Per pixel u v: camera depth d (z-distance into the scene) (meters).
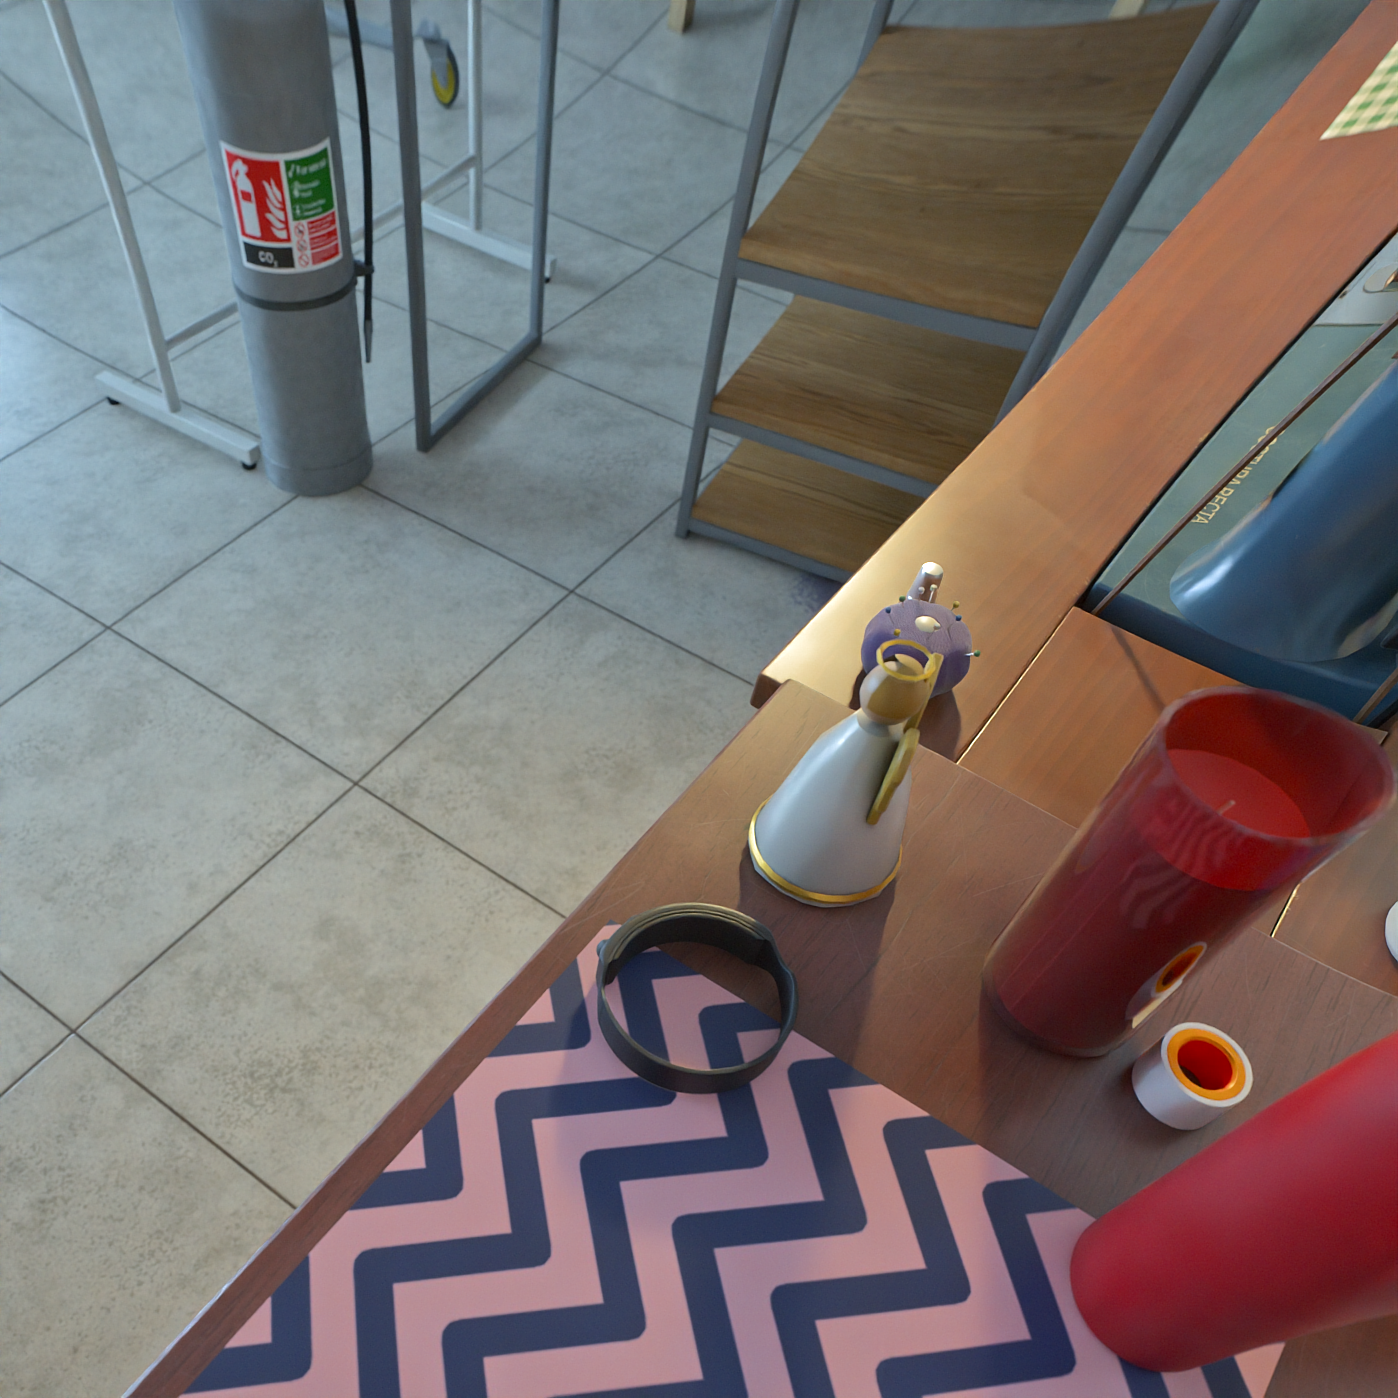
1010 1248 0.331
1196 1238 0.262
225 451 1.911
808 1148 0.347
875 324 1.712
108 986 1.380
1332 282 0.747
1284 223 0.780
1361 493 0.542
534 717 1.618
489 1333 0.317
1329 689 0.586
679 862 0.405
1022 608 0.613
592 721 1.615
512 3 2.811
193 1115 1.292
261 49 1.369
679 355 2.124
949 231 1.393
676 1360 0.313
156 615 1.725
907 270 1.357
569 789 1.549
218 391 2.052
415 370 1.805
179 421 1.930
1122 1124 0.352
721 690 1.647
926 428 1.570
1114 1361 0.313
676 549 1.812
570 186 2.471
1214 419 0.700
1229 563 0.587
